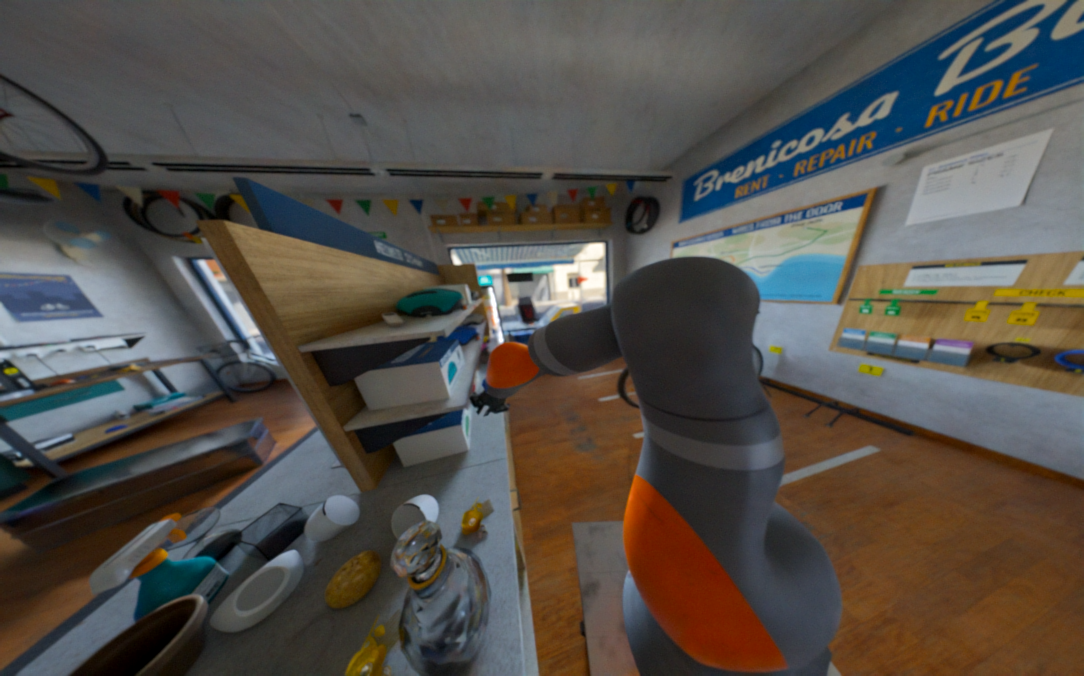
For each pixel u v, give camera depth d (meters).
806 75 1.574
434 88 1.509
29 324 1.883
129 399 2.295
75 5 0.976
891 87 1.272
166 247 2.634
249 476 1.513
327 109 1.605
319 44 1.198
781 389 2.021
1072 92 0.908
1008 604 0.710
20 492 1.536
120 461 1.389
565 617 0.759
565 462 1.415
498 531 0.461
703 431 0.201
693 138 2.305
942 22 1.116
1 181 1.728
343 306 0.605
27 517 1.084
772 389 2.063
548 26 1.200
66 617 0.863
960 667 0.609
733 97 1.800
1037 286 1.026
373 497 0.563
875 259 1.448
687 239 2.741
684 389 0.186
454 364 0.723
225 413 2.470
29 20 1.012
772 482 0.195
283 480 0.642
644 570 0.228
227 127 1.692
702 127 2.142
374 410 0.584
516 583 0.379
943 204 1.202
